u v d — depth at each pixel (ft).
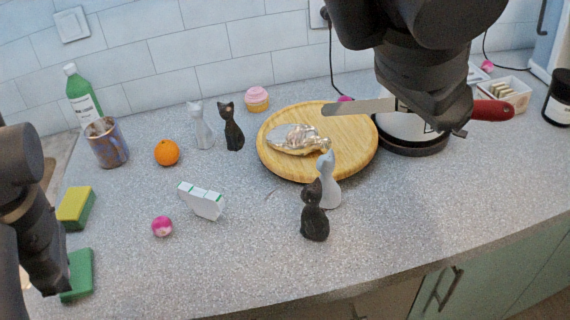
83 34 2.504
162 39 2.729
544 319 3.913
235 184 2.311
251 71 3.084
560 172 2.082
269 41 2.941
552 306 4.023
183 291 1.747
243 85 3.154
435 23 0.591
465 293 2.559
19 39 2.383
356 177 2.261
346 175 2.149
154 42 2.728
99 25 2.523
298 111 2.684
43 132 2.970
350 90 3.040
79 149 2.775
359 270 1.762
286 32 2.920
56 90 2.757
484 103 1.280
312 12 2.820
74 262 1.828
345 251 1.858
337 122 2.537
